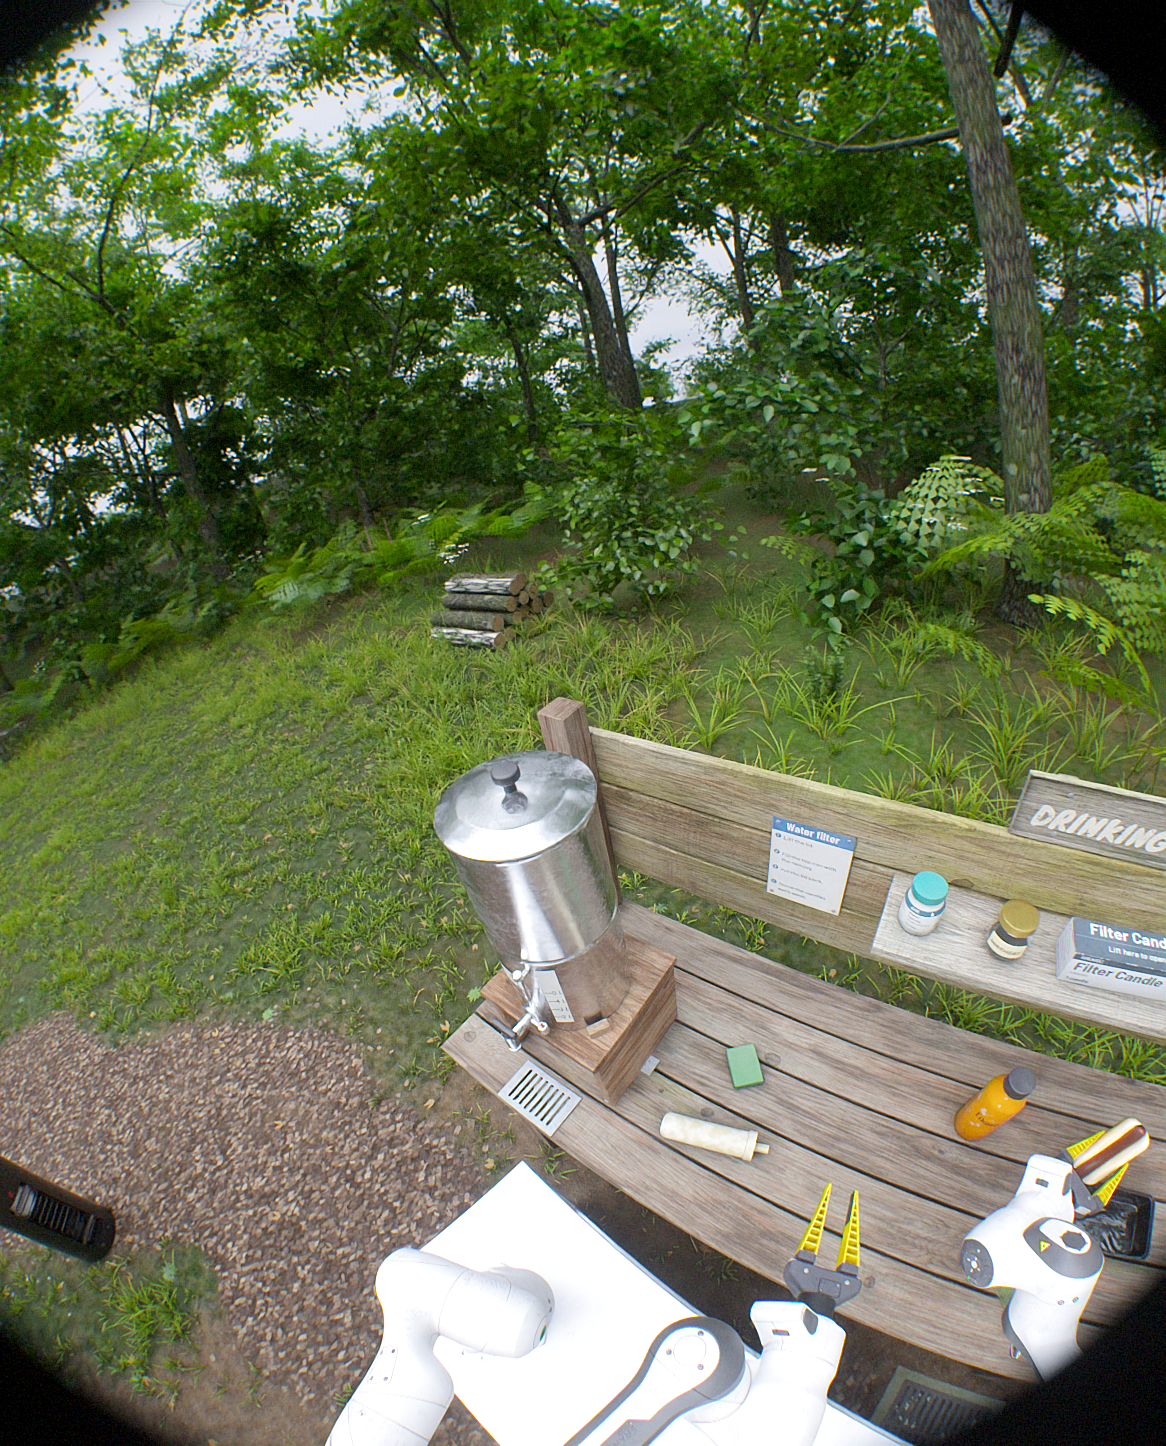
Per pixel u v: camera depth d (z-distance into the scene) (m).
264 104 6.009
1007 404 2.529
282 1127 1.483
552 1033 0.798
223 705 5.641
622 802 1.100
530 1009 0.793
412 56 7.019
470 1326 0.392
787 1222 0.577
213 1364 0.678
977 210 1.910
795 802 0.798
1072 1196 0.331
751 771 0.837
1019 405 2.439
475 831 0.612
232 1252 1.037
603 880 0.687
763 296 18.709
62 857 3.409
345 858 2.887
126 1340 0.666
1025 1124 0.552
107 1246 0.947
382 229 6.855
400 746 3.909
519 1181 0.829
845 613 3.936
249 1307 0.875
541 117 5.030
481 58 3.993
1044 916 0.554
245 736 4.829
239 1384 0.639
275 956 2.240
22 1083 1.541
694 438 3.656
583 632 4.916
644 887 2.268
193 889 2.787
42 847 3.641
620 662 4.161
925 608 3.517
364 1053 1.765
